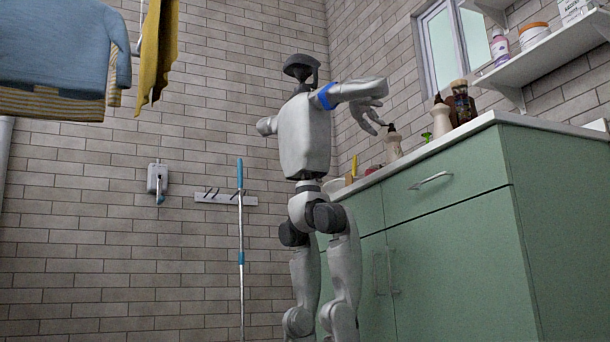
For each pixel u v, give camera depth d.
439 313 1.569
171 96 2.794
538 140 1.505
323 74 3.327
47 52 1.204
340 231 1.686
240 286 2.527
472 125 1.499
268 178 2.906
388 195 1.856
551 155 1.511
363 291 1.931
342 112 3.172
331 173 3.112
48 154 2.416
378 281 1.856
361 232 1.983
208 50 2.991
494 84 1.942
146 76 1.396
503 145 1.431
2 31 1.179
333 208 1.669
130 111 2.663
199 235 2.622
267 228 2.806
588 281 1.410
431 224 1.641
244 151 2.890
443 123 1.675
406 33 2.681
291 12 3.369
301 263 1.817
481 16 2.367
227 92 2.961
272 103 3.077
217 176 2.769
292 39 3.301
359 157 2.951
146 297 2.414
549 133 1.540
